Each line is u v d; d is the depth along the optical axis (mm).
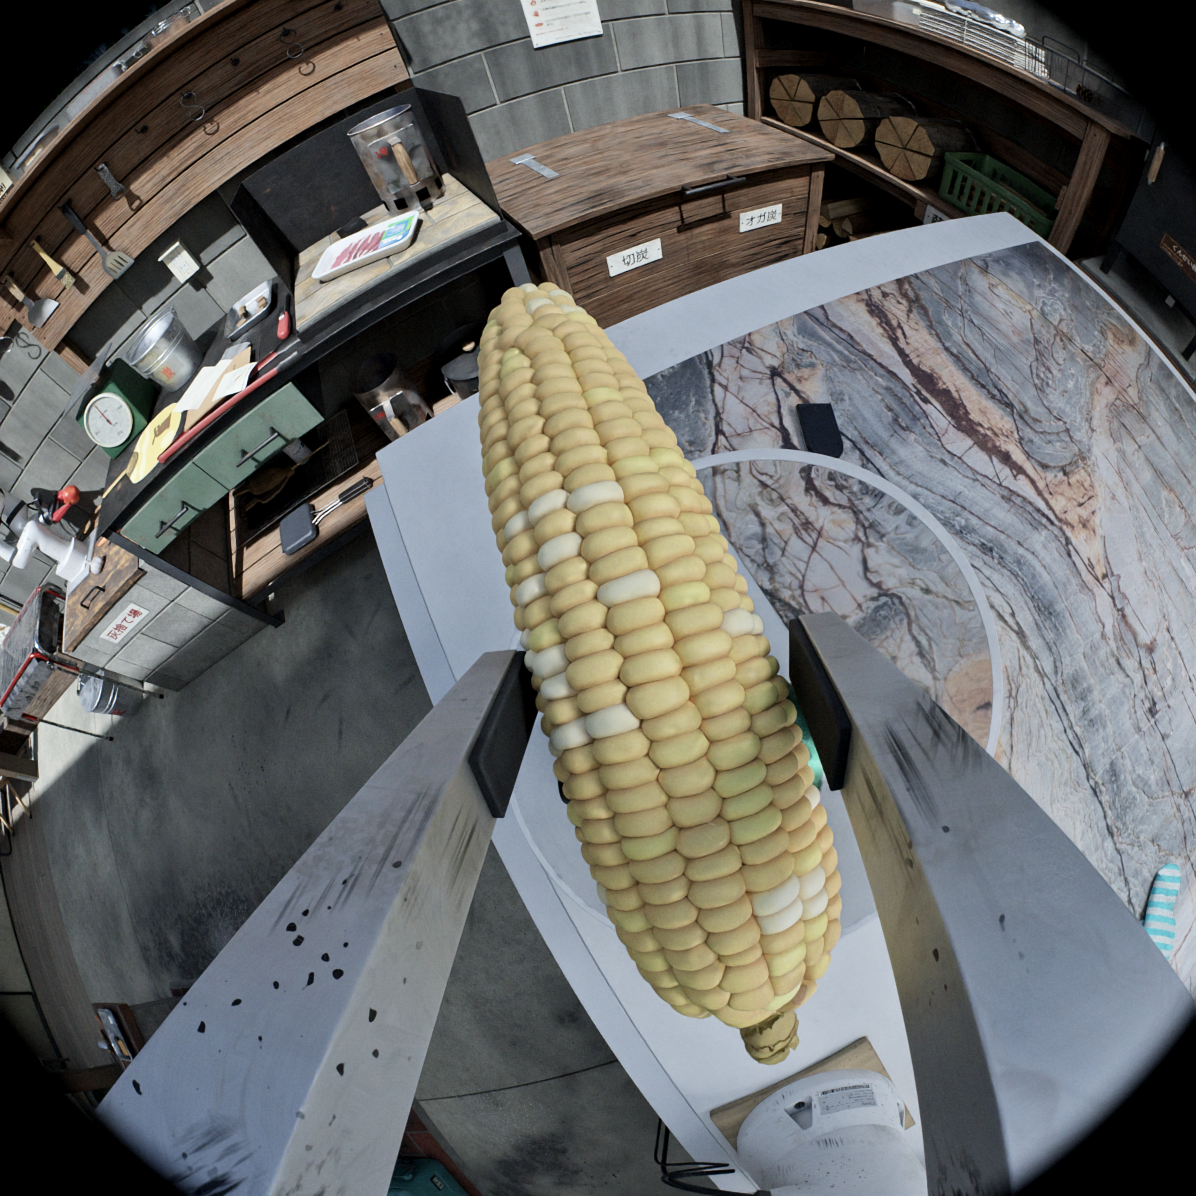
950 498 424
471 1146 841
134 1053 601
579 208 897
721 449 484
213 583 1366
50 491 1056
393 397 1253
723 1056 286
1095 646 339
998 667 178
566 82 967
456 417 561
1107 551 366
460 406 567
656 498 85
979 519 411
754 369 515
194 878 1290
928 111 855
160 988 1106
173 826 1379
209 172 683
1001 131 701
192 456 912
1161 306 514
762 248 1184
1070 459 410
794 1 624
